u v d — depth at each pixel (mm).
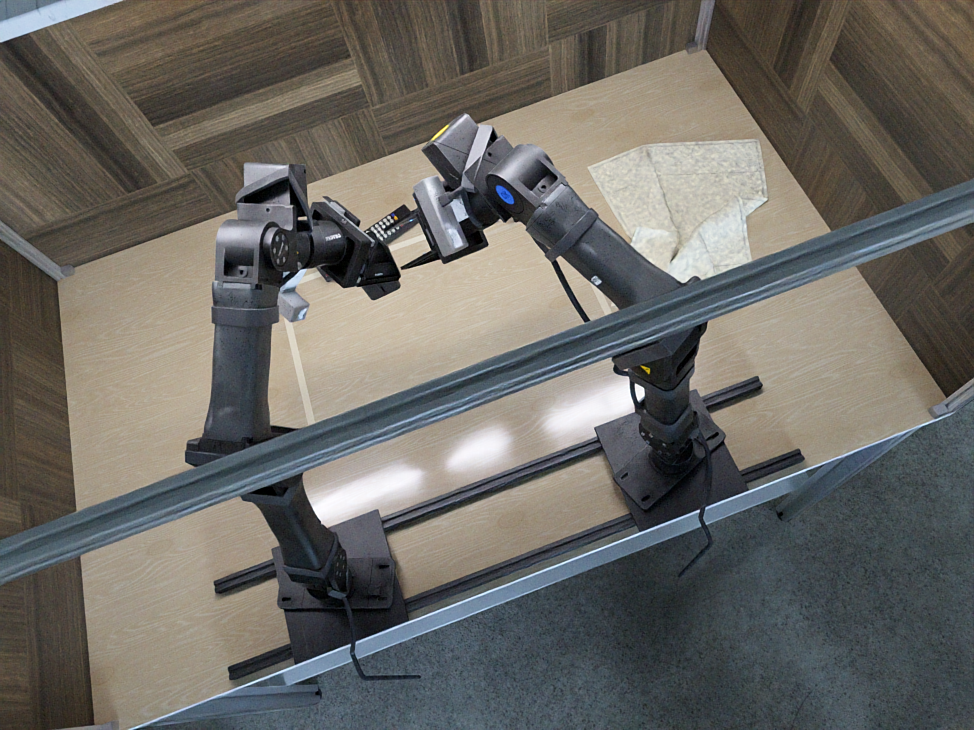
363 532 1161
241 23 1150
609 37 1440
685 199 1380
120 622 1172
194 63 1183
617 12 1392
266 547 1196
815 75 1197
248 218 799
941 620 1841
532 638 1937
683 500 1122
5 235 1333
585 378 1255
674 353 803
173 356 1372
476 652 1939
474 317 1331
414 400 427
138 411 1331
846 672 1817
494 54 1379
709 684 1842
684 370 855
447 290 1362
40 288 1409
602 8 1371
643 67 1536
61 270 1468
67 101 1165
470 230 894
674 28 1479
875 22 1018
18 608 1044
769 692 1819
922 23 936
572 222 759
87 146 1250
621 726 1826
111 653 1153
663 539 1777
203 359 1362
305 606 1113
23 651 1023
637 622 1923
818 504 1995
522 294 1340
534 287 1343
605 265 755
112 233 1444
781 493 1790
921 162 1029
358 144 1461
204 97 1245
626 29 1437
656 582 1959
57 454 1268
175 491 421
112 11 1065
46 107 1161
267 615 1149
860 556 1926
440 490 1202
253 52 1202
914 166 1046
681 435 1015
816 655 1841
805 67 1216
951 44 903
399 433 431
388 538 1178
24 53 1075
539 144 1482
